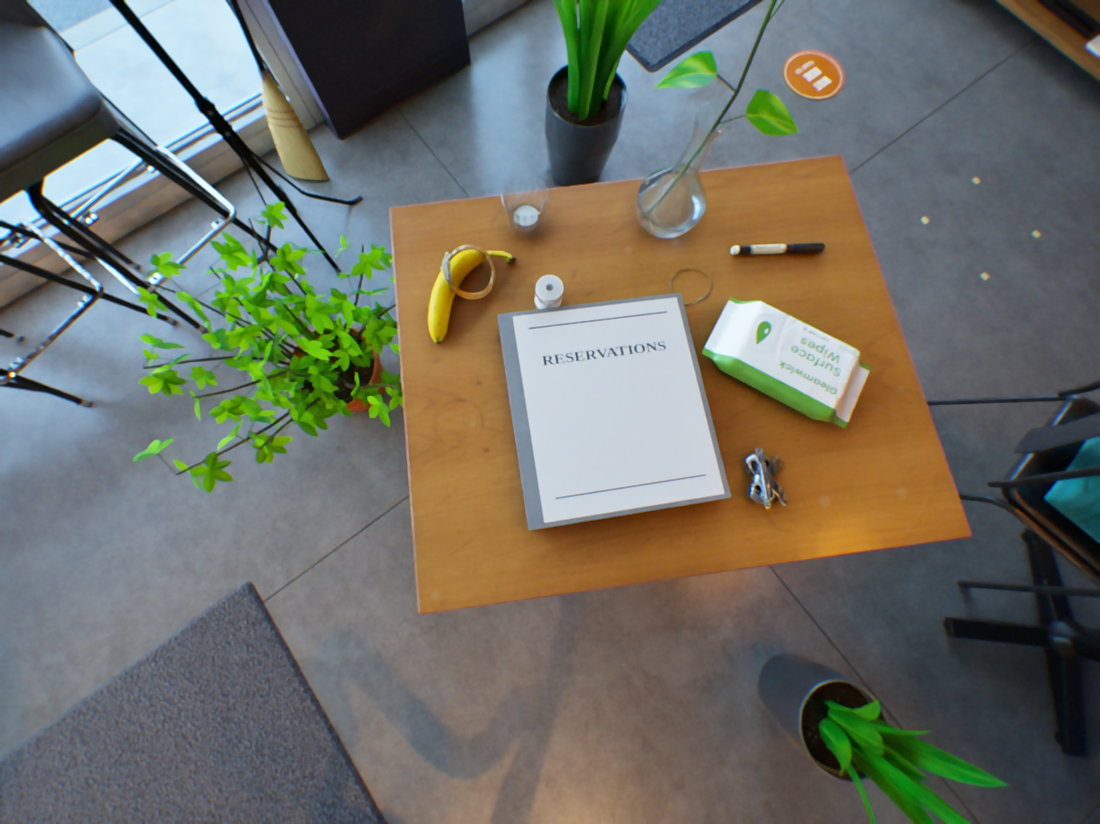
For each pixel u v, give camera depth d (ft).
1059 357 5.240
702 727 4.405
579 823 4.231
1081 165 5.825
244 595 4.663
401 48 5.477
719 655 4.548
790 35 6.329
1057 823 4.211
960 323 5.341
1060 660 4.339
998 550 4.762
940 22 6.367
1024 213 5.670
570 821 4.235
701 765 4.332
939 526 1.944
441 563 1.920
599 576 1.905
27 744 4.368
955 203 5.708
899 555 4.755
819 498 1.973
